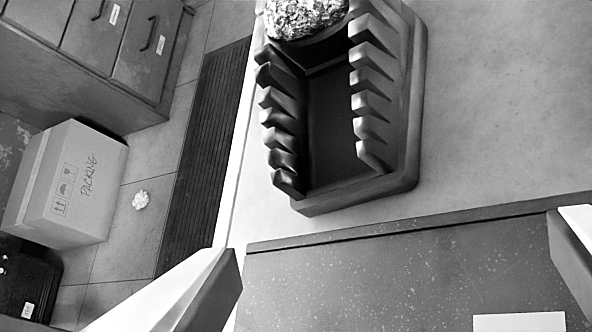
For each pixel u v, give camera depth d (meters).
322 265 0.264
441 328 0.217
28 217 1.873
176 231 1.731
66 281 2.029
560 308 0.193
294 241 0.281
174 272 0.107
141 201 1.876
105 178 2.004
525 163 0.239
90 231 1.923
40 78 1.863
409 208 0.267
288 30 0.312
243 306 0.286
